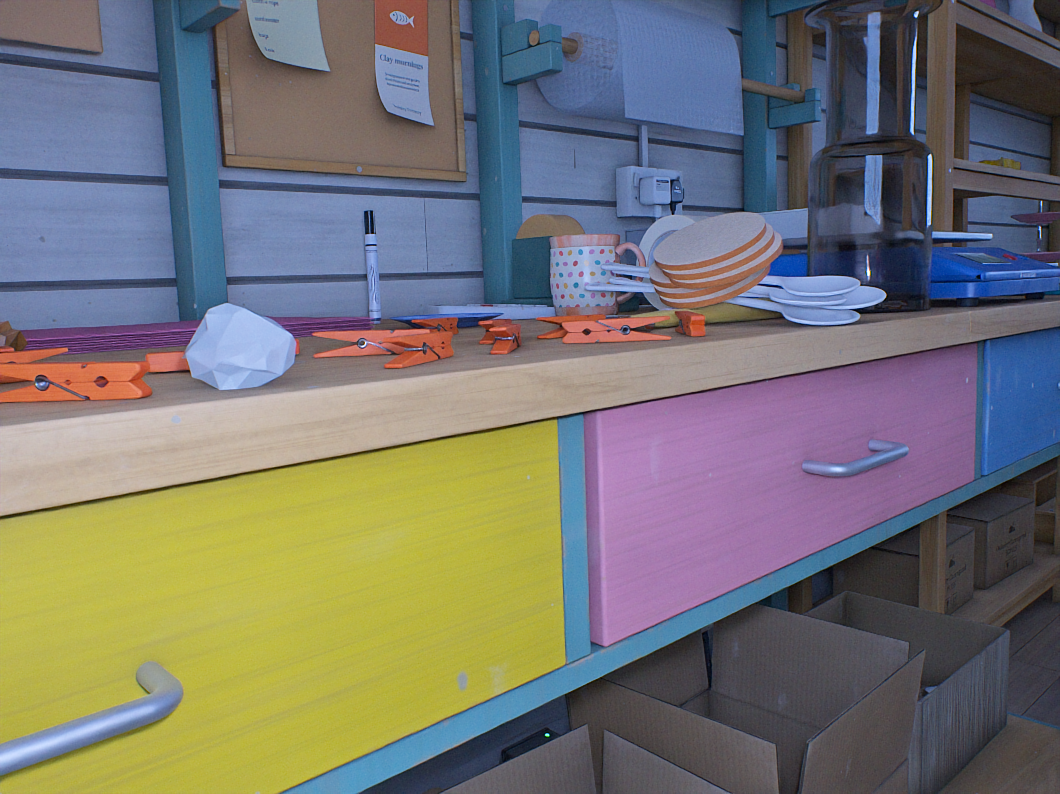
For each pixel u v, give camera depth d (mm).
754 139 1811
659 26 1639
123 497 342
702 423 596
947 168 1718
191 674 365
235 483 373
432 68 1284
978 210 2717
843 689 1236
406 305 1295
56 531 326
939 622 1573
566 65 1483
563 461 513
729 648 1366
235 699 379
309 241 1181
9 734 320
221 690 374
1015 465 1028
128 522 344
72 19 805
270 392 360
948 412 875
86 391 354
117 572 342
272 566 387
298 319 886
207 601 368
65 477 303
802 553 698
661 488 570
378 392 388
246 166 1098
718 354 559
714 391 603
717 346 558
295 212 1165
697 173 1745
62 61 965
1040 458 1087
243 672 381
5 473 291
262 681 387
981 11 1789
